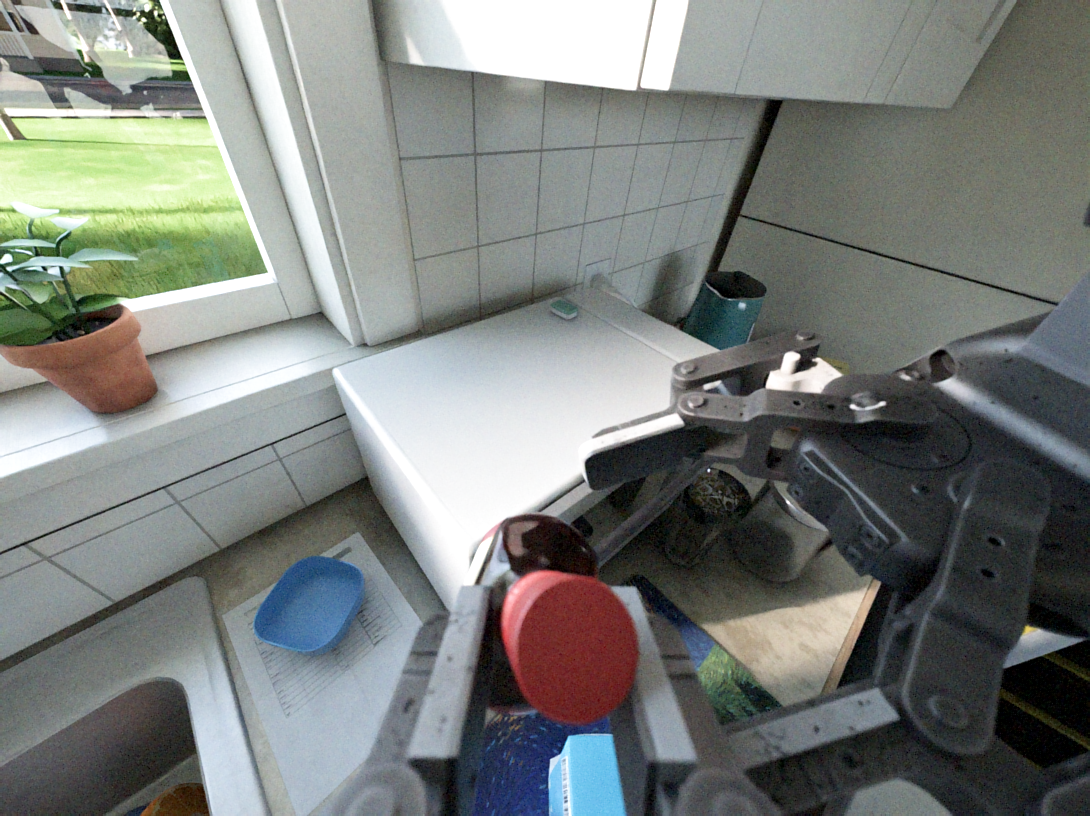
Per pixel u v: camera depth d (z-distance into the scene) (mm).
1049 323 95
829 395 123
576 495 330
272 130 390
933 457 108
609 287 733
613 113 572
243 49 358
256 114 406
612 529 544
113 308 375
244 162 419
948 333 760
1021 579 80
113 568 443
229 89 384
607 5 198
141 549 452
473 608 77
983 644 77
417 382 423
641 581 527
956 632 79
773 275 946
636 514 335
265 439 472
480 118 448
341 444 562
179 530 471
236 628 454
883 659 94
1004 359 107
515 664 57
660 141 671
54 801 412
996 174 642
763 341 156
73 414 377
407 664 69
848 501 107
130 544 441
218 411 404
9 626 404
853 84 334
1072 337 91
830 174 795
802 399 124
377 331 493
